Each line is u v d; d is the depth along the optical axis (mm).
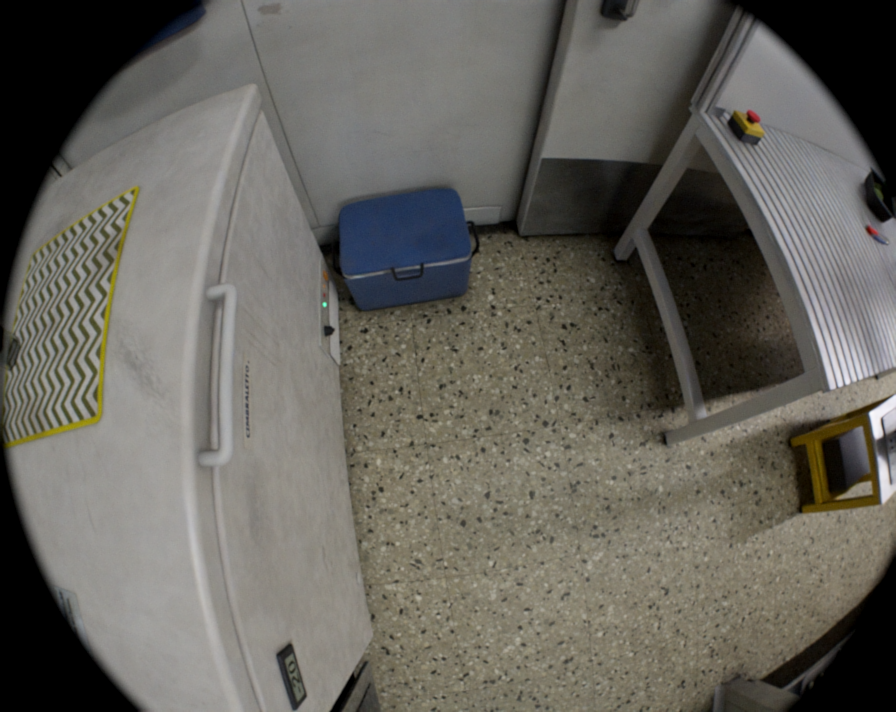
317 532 774
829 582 1104
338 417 1148
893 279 667
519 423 1270
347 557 963
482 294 1386
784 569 1135
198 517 355
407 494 1198
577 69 744
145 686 270
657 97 814
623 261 1454
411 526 1171
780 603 1093
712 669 1028
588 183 1176
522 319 1366
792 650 1021
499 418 1272
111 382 378
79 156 628
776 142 751
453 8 623
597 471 1236
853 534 1163
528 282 1406
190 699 277
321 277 1092
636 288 1424
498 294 1388
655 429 1280
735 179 713
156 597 313
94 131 587
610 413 1289
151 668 282
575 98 838
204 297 430
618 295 1411
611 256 1457
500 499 1204
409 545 1155
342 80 778
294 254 855
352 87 807
